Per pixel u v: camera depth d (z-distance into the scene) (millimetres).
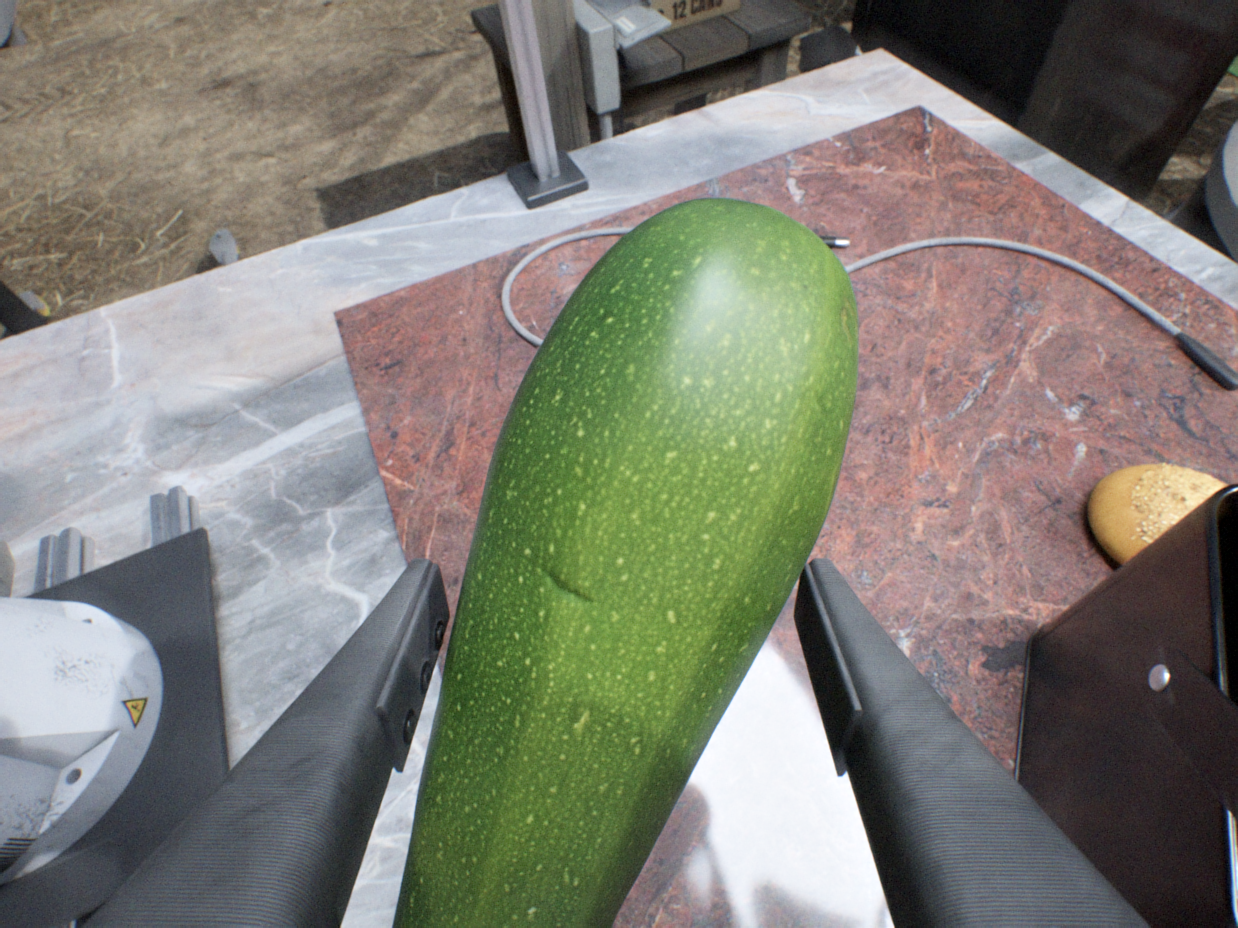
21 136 2356
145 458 463
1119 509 347
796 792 307
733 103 666
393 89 2316
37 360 533
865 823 80
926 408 426
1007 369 438
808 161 593
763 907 283
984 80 1230
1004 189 546
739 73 1481
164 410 488
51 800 290
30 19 3010
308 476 442
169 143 2233
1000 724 316
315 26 2687
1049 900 61
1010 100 1198
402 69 2398
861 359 454
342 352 507
